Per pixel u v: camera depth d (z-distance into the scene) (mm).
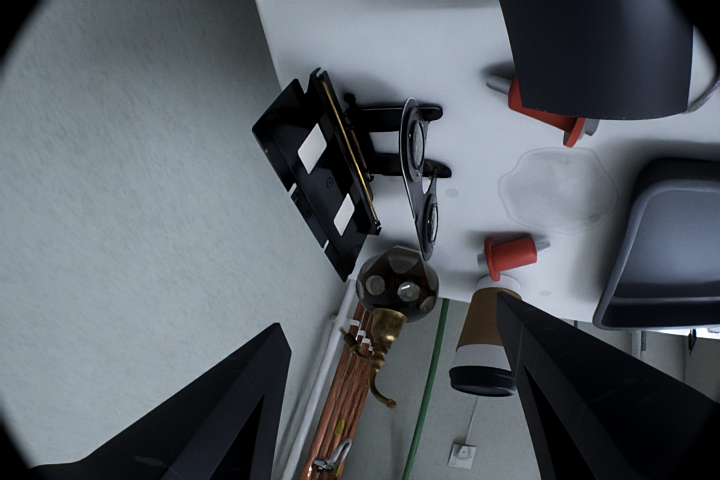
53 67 197
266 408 73
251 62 470
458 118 197
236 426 61
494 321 287
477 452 1056
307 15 165
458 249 308
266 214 572
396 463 1099
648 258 226
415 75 181
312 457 682
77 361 261
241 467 62
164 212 371
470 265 324
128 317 330
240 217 510
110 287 306
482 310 300
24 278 205
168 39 319
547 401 59
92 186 273
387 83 191
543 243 252
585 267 271
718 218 159
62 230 245
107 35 242
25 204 202
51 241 233
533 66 78
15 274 195
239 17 420
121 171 305
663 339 1049
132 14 261
